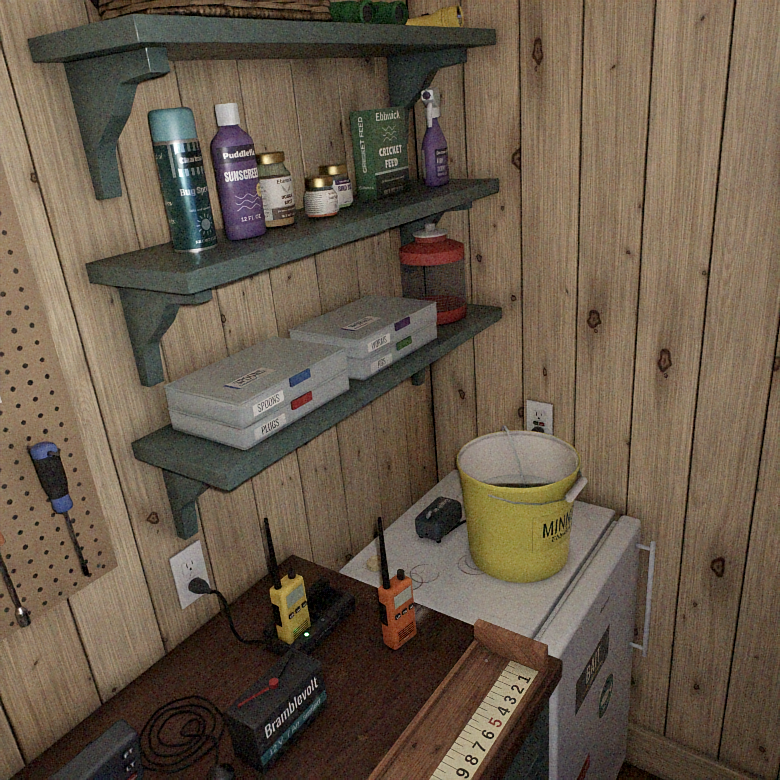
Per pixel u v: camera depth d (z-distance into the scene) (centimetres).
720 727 178.6
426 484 199.0
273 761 104.4
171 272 92.3
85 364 106.3
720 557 161.4
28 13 91.5
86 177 101.6
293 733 107.4
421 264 154.0
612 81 137.5
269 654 126.1
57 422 101.5
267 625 125.9
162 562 124.8
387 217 124.6
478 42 140.2
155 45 85.0
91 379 108.3
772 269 133.4
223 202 108.1
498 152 156.5
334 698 115.5
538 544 142.5
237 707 103.5
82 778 89.2
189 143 99.5
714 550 161.6
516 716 107.6
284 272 138.2
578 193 149.6
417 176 172.5
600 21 134.8
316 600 134.2
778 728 169.0
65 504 97.6
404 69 151.9
